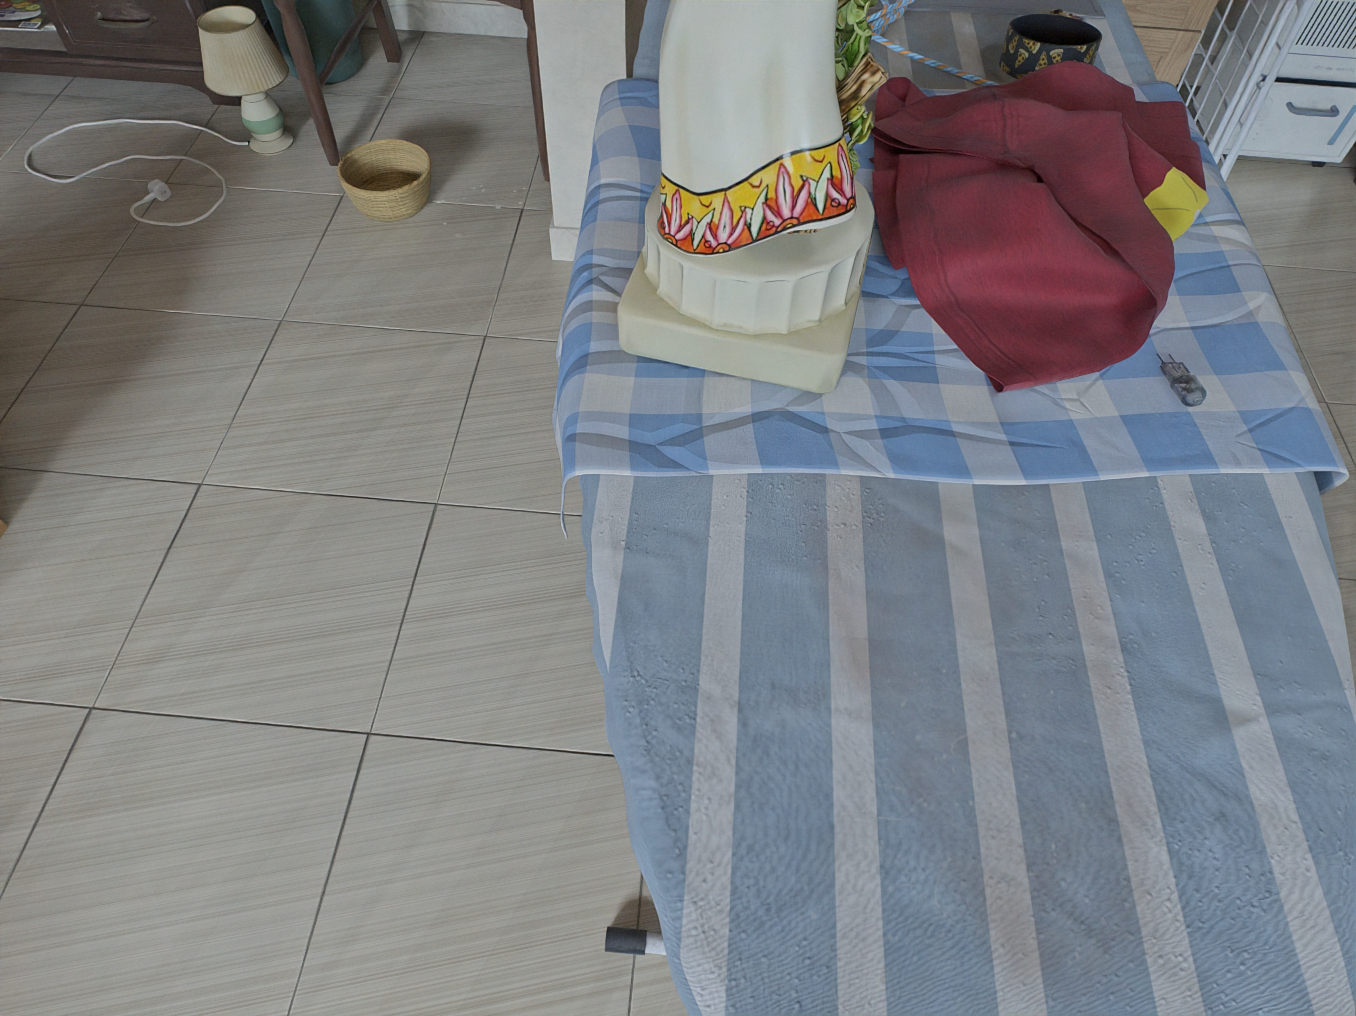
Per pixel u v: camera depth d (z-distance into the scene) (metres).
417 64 2.314
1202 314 0.487
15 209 1.924
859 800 0.327
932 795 0.329
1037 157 0.525
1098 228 0.488
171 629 1.350
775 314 0.423
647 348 0.447
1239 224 0.532
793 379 0.438
